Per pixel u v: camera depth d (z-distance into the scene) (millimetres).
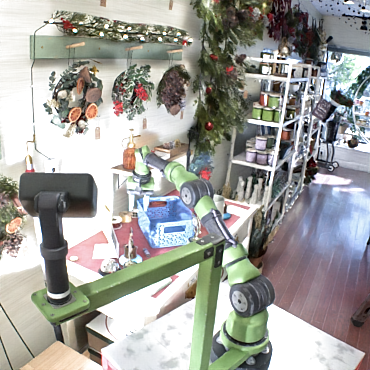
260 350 869
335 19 5531
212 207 953
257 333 857
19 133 1153
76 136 1397
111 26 1328
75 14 1153
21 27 1050
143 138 1814
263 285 854
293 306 2297
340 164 5673
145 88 1593
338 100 4985
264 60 2440
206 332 678
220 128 2302
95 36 1261
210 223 936
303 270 2721
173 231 1608
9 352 1284
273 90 3414
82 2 1245
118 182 1702
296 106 3008
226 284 1279
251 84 3074
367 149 5568
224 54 2175
